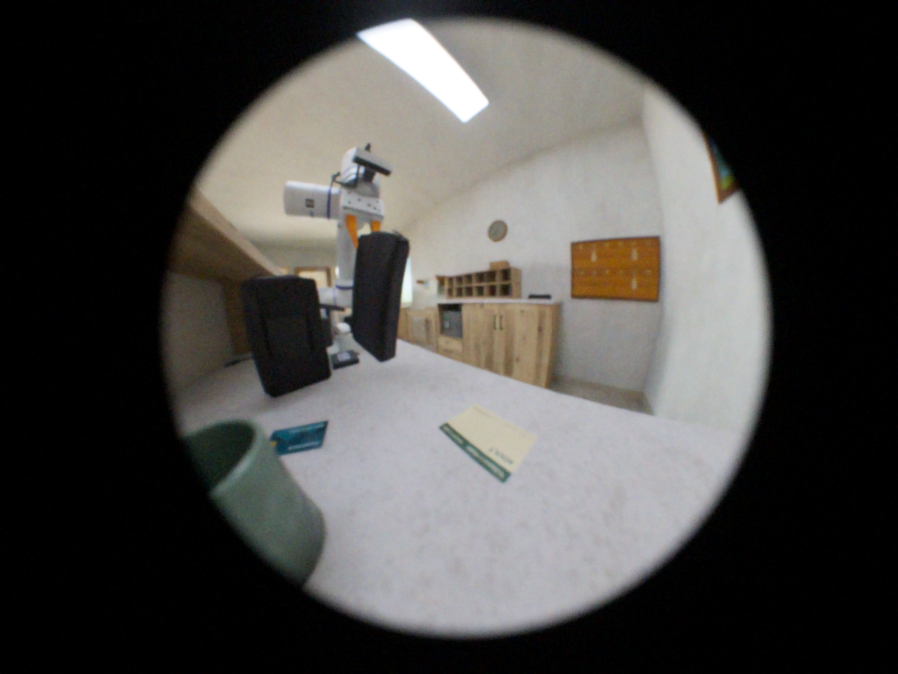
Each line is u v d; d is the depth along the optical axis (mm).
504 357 1517
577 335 1401
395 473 118
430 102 752
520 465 126
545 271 1523
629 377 1092
